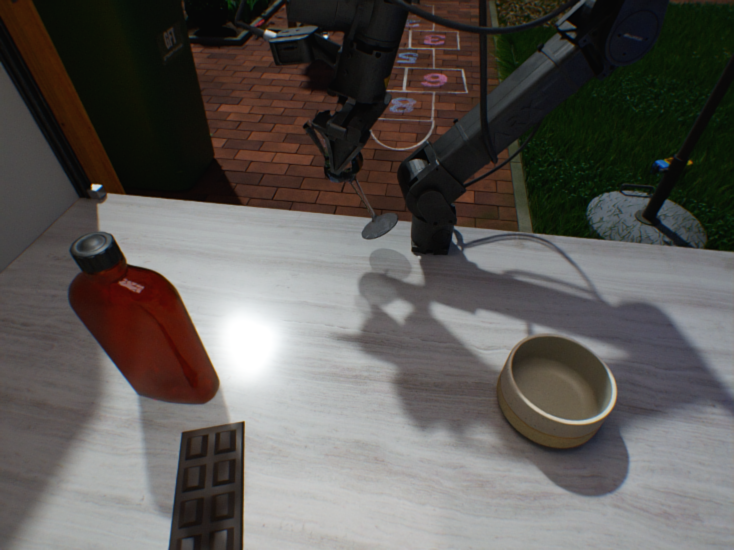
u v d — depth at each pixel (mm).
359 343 528
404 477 419
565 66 466
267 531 387
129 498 407
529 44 3295
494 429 452
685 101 2626
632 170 2212
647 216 1796
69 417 464
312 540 382
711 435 446
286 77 3070
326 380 493
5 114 598
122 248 651
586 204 1987
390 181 2161
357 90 459
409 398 477
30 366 508
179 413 466
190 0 3461
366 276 607
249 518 395
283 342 530
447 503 403
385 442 443
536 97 487
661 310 561
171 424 458
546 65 474
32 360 514
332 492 410
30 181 646
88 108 1797
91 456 435
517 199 2050
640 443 440
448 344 526
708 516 394
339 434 449
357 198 2064
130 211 713
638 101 2753
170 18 1733
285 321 552
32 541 383
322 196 2076
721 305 566
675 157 1619
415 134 2490
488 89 2908
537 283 595
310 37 451
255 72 3136
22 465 429
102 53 1610
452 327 544
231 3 3753
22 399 479
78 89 1738
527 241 656
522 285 593
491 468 424
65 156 680
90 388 488
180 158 1967
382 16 405
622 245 648
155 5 1631
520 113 498
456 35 3665
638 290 585
